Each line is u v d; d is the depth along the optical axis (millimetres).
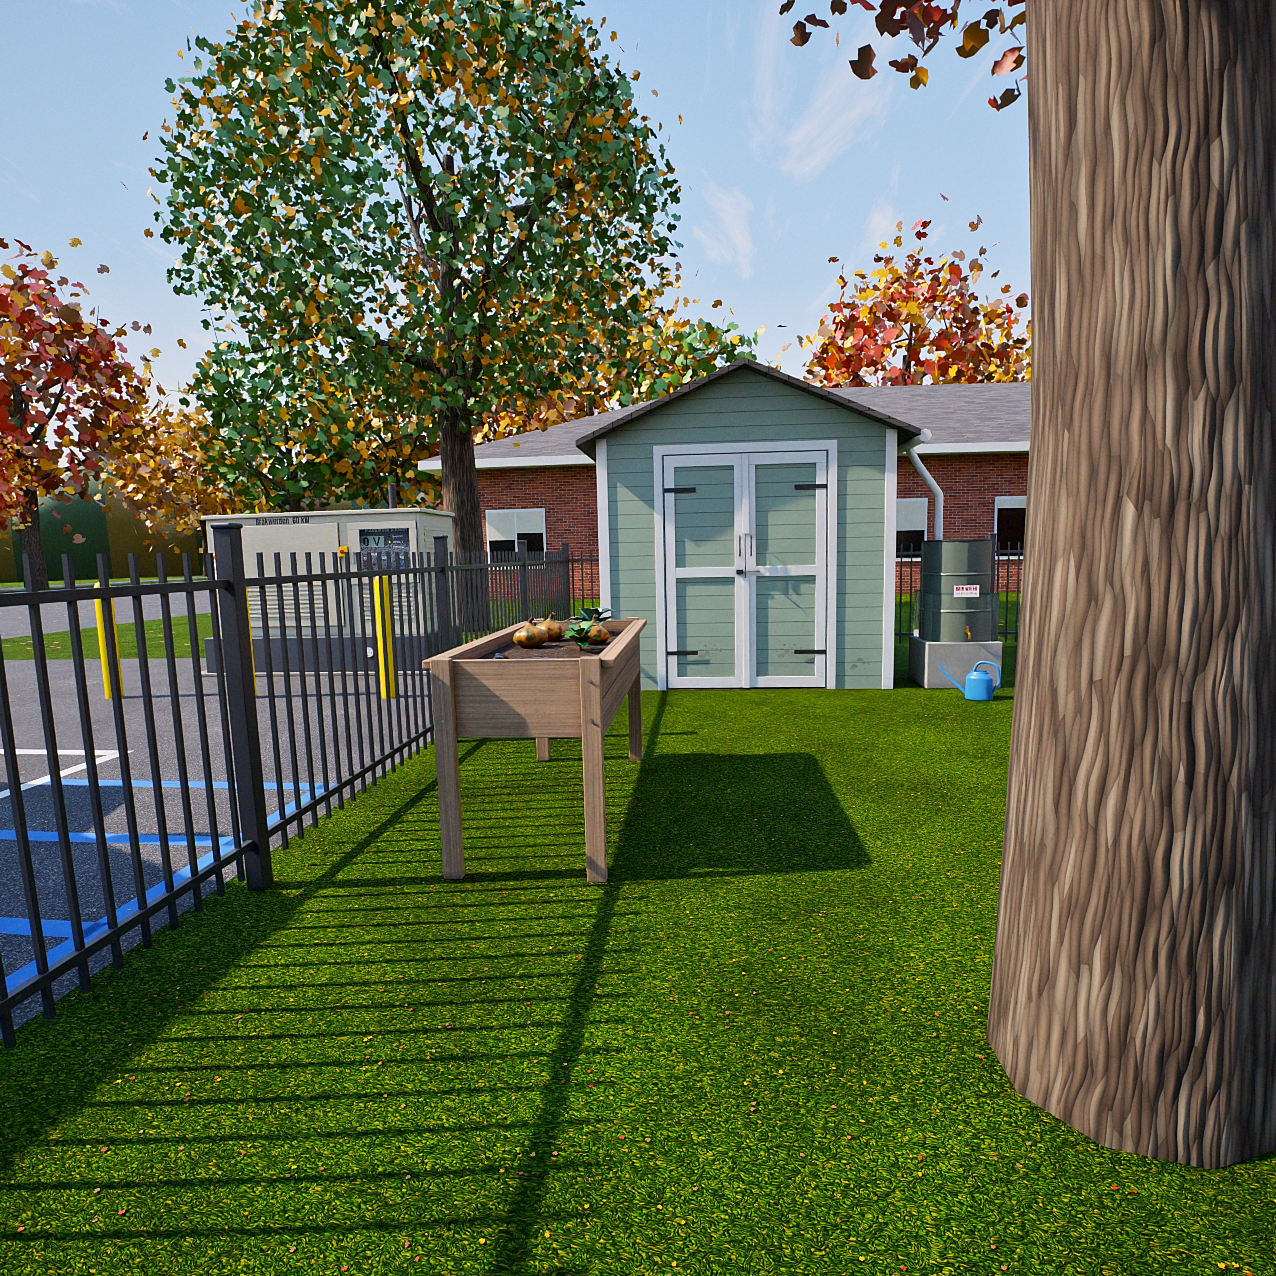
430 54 8350
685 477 6025
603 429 5892
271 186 9255
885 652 6045
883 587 5992
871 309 40533
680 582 6138
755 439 5933
